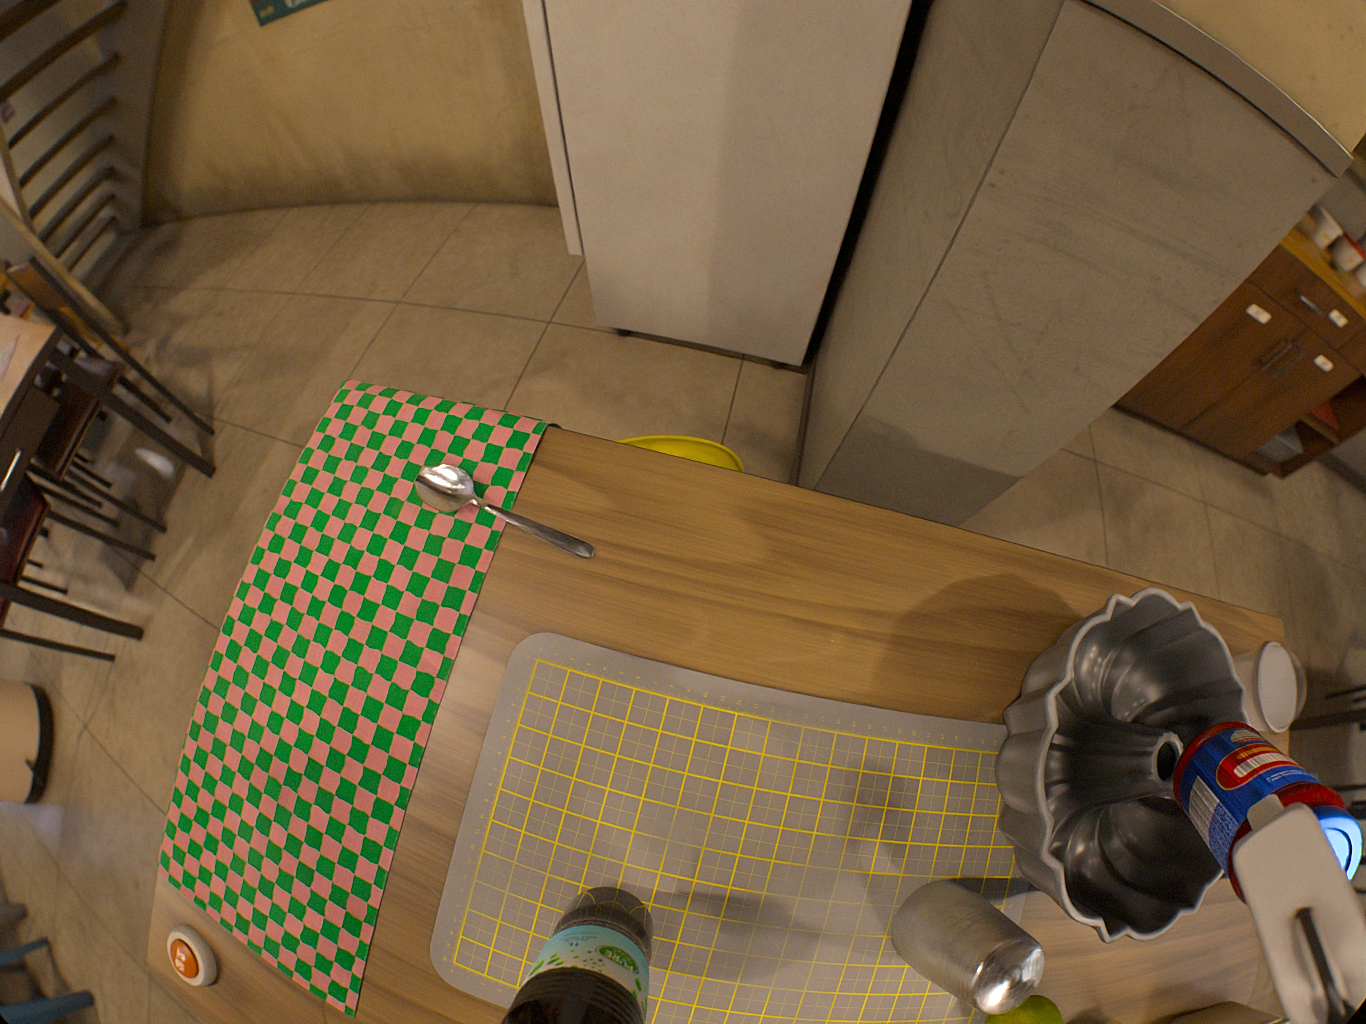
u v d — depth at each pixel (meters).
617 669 0.347
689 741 0.325
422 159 1.560
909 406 0.613
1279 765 0.122
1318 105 0.111
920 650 0.353
